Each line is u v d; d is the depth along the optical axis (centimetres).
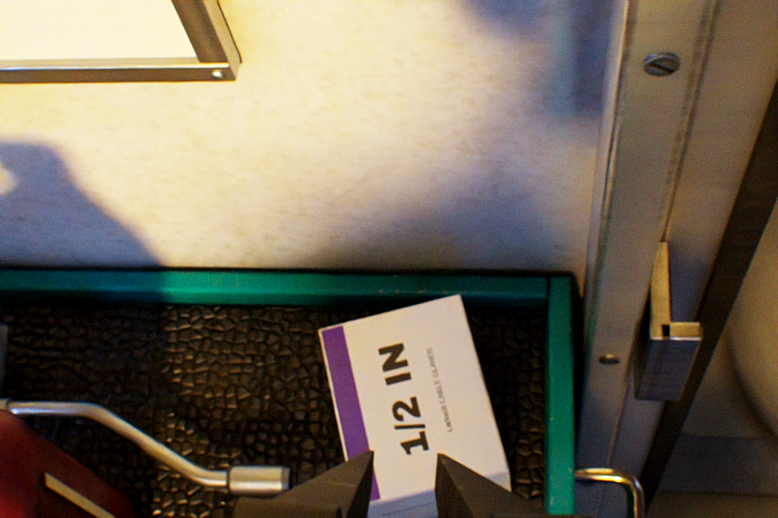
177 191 57.4
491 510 23.3
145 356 65.1
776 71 43.8
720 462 155.5
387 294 63.3
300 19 43.5
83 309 66.9
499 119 49.1
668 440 87.5
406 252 62.2
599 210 47.3
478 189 55.0
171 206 59.0
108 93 49.4
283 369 63.7
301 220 59.5
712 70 44.0
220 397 63.4
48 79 46.3
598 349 59.9
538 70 45.5
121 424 60.0
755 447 155.8
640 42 35.2
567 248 60.3
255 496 60.6
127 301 66.9
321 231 60.5
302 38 44.6
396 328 56.3
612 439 75.1
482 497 24.2
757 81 44.5
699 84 45.0
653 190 43.7
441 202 56.5
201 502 60.8
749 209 52.6
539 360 62.0
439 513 27.1
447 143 51.2
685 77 36.7
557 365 60.1
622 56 36.2
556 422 58.7
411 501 53.5
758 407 149.7
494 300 62.9
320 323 64.7
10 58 45.9
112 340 65.8
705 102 46.1
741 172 51.0
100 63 45.2
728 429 157.2
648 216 45.7
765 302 125.7
